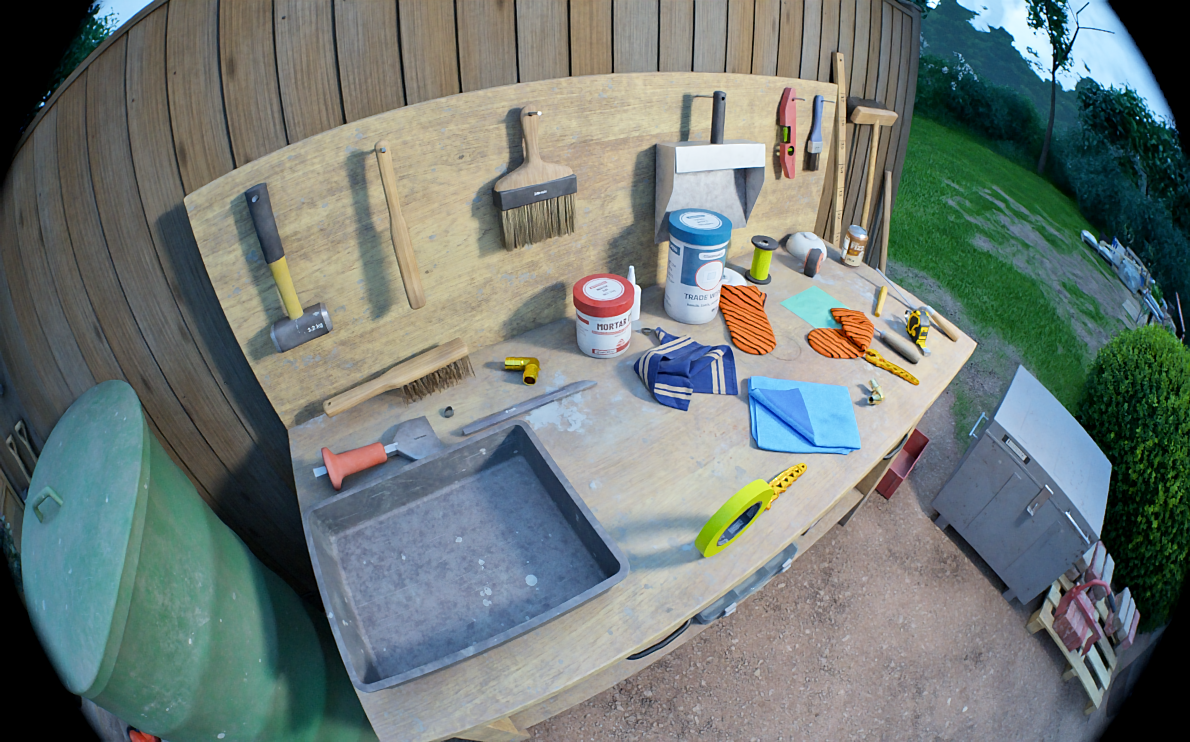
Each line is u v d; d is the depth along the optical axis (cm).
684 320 98.8
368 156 59.4
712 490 69.2
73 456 27.1
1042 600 104.4
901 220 372.6
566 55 73.8
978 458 123.0
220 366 68.8
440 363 80.4
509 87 64.7
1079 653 64.5
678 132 87.3
